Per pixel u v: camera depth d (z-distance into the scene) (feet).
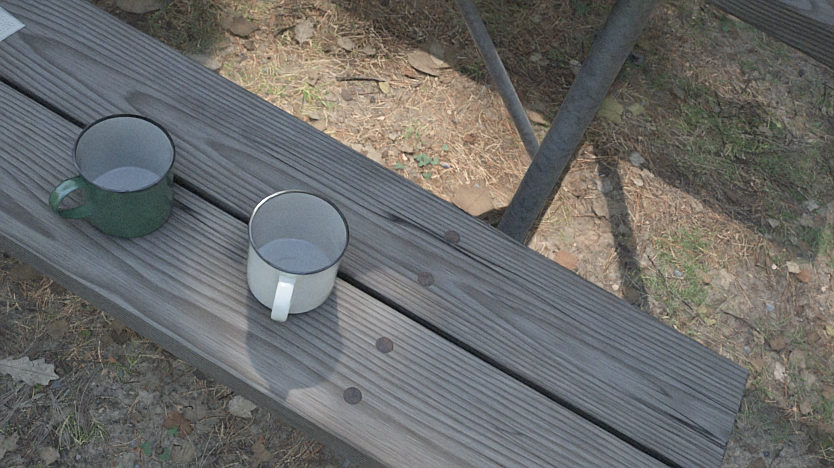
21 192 2.692
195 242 2.730
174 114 2.985
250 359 2.556
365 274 2.800
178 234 2.733
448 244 2.934
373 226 2.909
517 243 2.999
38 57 2.994
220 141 2.964
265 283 2.550
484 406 2.635
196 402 3.932
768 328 4.865
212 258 2.712
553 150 3.681
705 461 2.692
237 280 2.689
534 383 2.728
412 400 2.596
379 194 2.986
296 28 5.346
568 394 2.719
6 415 3.713
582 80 3.425
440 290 2.828
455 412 2.604
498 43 5.665
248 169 2.926
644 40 6.005
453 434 2.564
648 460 2.652
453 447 2.542
